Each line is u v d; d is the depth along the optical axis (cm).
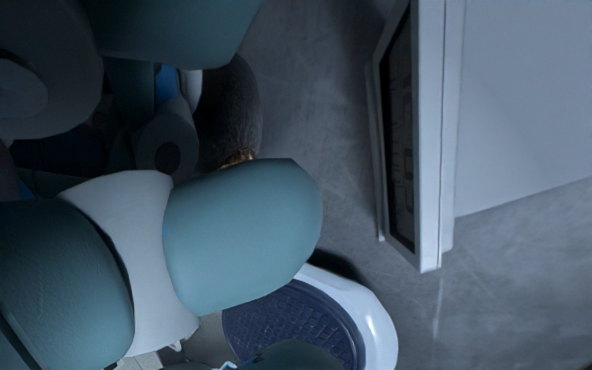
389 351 17.0
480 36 9.4
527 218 11.3
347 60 12.7
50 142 9.0
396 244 13.1
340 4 11.8
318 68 13.7
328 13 12.3
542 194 10.6
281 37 14.2
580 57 8.3
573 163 9.6
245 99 14.2
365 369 19.1
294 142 16.9
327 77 13.7
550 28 8.4
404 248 11.7
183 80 6.3
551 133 9.5
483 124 10.6
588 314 11.6
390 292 17.9
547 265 11.6
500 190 11.2
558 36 8.4
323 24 12.6
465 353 16.5
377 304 15.8
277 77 15.5
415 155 8.5
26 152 8.9
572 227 10.5
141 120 6.2
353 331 17.1
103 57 5.3
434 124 7.6
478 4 9.1
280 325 23.1
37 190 8.0
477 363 16.3
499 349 14.9
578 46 8.3
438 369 18.5
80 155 9.4
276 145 17.9
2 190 5.1
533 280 12.3
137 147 6.7
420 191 8.6
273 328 24.2
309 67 14.0
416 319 17.6
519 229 11.7
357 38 12.0
